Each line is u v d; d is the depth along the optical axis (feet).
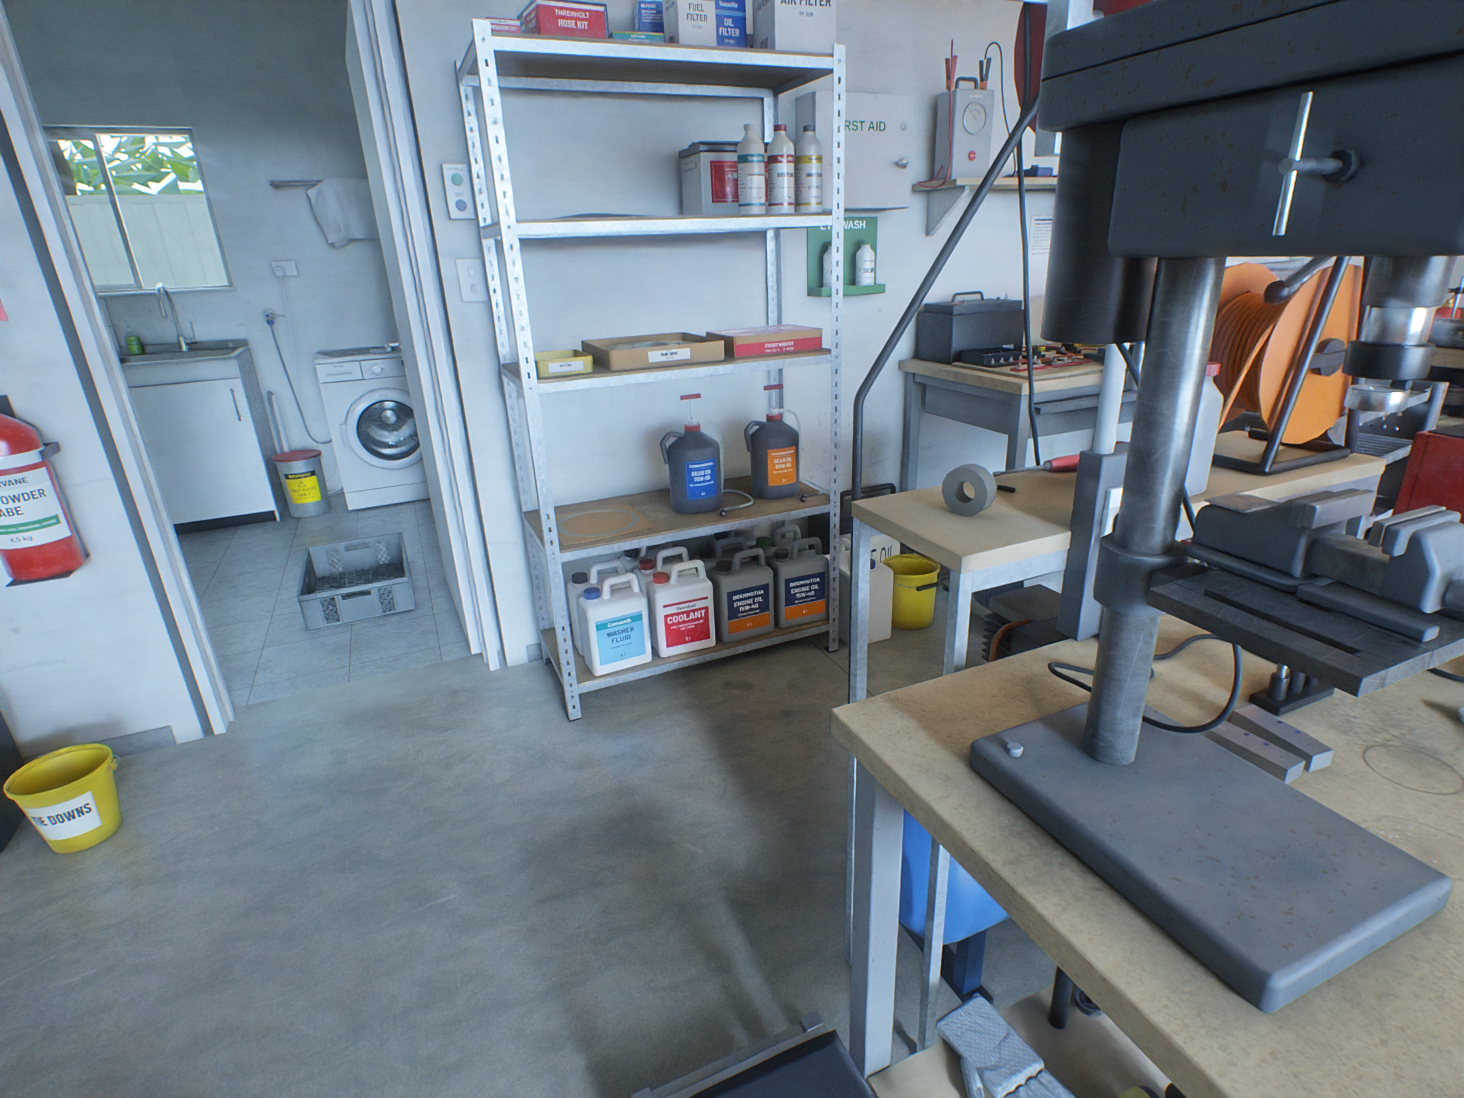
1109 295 2.113
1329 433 6.030
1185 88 1.696
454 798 6.625
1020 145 3.583
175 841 6.257
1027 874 2.205
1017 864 2.241
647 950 5.114
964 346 8.952
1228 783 2.362
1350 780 2.525
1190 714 2.902
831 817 6.232
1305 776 2.552
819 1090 3.238
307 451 14.278
